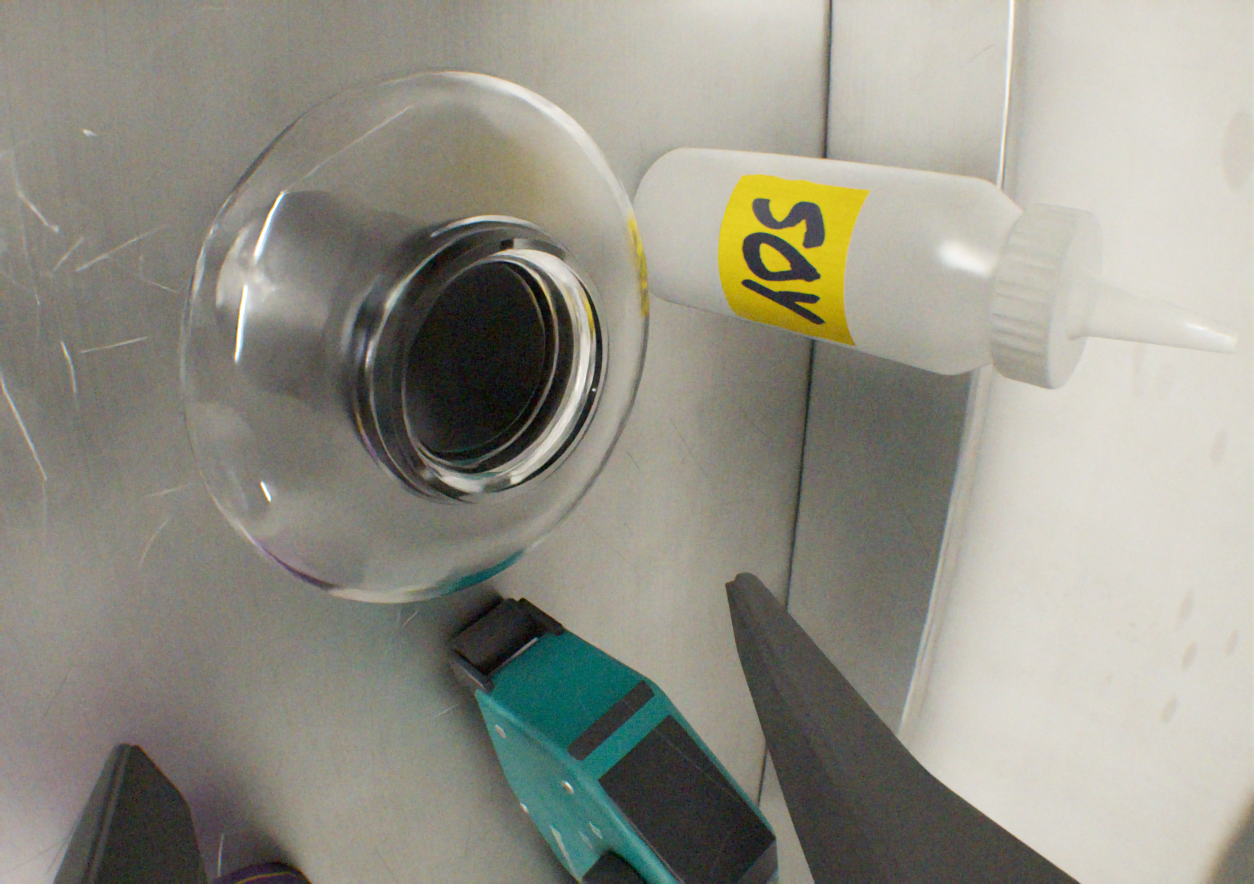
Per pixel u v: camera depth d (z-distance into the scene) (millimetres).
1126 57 274
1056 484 346
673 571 371
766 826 240
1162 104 269
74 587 187
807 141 354
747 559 414
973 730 410
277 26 186
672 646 388
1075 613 352
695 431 353
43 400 171
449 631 285
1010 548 372
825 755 59
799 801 71
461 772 310
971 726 411
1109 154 291
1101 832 359
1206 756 310
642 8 267
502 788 330
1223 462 285
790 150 347
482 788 321
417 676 280
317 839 266
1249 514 280
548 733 242
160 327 188
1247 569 284
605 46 261
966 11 293
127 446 190
